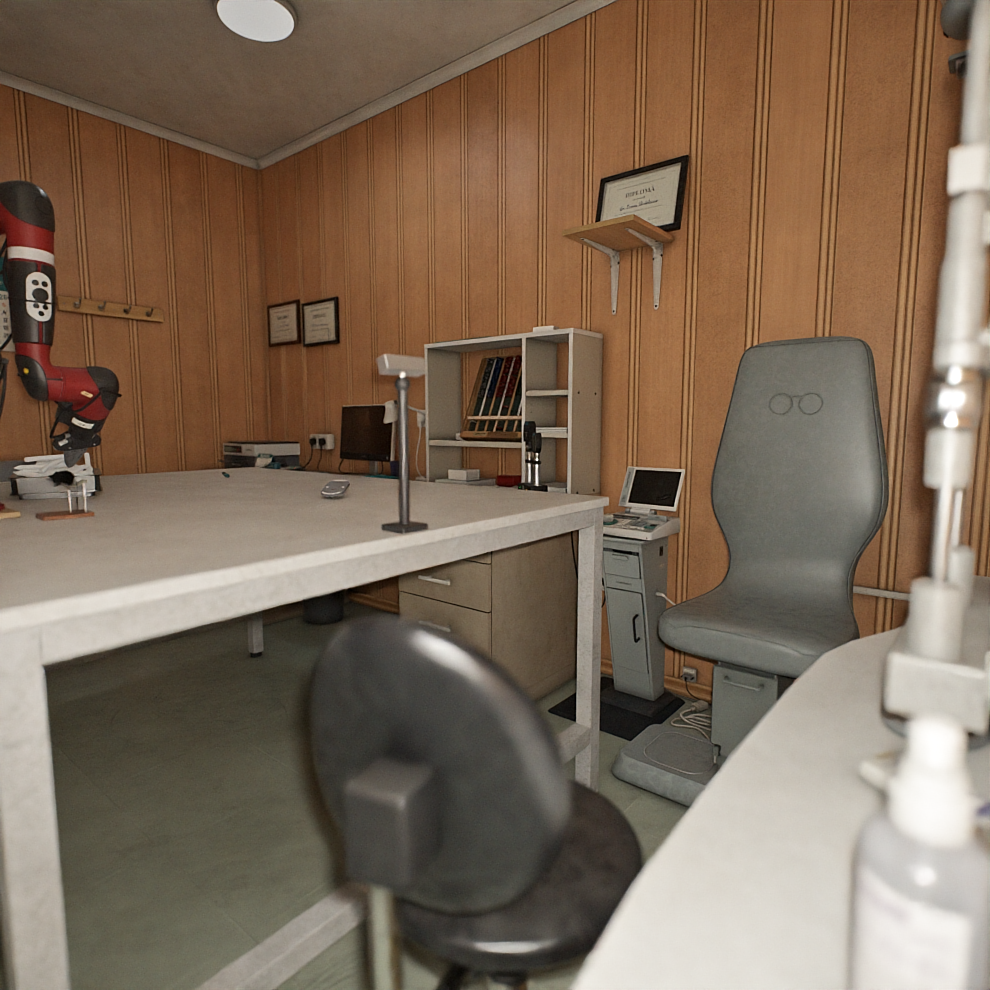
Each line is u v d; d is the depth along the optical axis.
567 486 2.354
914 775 0.360
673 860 0.558
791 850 0.571
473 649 0.487
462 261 2.884
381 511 1.364
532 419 2.489
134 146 3.309
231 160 3.712
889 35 1.797
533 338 2.439
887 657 1.039
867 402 1.735
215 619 0.830
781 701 0.876
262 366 3.961
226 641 2.954
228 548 0.964
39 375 1.446
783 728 0.799
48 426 3.099
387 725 0.509
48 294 1.440
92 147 3.162
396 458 3.287
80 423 1.597
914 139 1.781
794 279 2.009
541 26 2.498
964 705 0.558
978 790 0.664
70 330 3.143
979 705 0.551
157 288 3.446
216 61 2.763
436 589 2.205
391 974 0.496
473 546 1.231
